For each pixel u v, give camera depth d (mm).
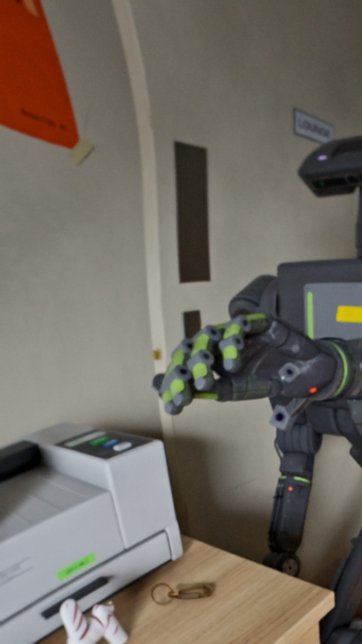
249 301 752
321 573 1632
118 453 574
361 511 1763
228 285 955
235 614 593
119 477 569
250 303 753
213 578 662
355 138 569
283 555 1021
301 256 1116
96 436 647
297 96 892
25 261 686
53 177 672
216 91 728
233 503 1178
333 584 1194
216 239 880
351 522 1721
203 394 392
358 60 1014
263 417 1186
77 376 871
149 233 766
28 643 496
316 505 1501
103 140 717
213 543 1153
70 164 687
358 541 1191
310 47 874
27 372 769
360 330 677
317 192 629
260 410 1170
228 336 326
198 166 764
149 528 633
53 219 699
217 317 962
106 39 677
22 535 469
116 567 596
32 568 489
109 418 973
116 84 705
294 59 849
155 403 1071
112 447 597
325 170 572
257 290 758
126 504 589
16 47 593
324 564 1636
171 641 544
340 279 655
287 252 1070
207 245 866
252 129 831
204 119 731
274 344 381
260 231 973
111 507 572
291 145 939
